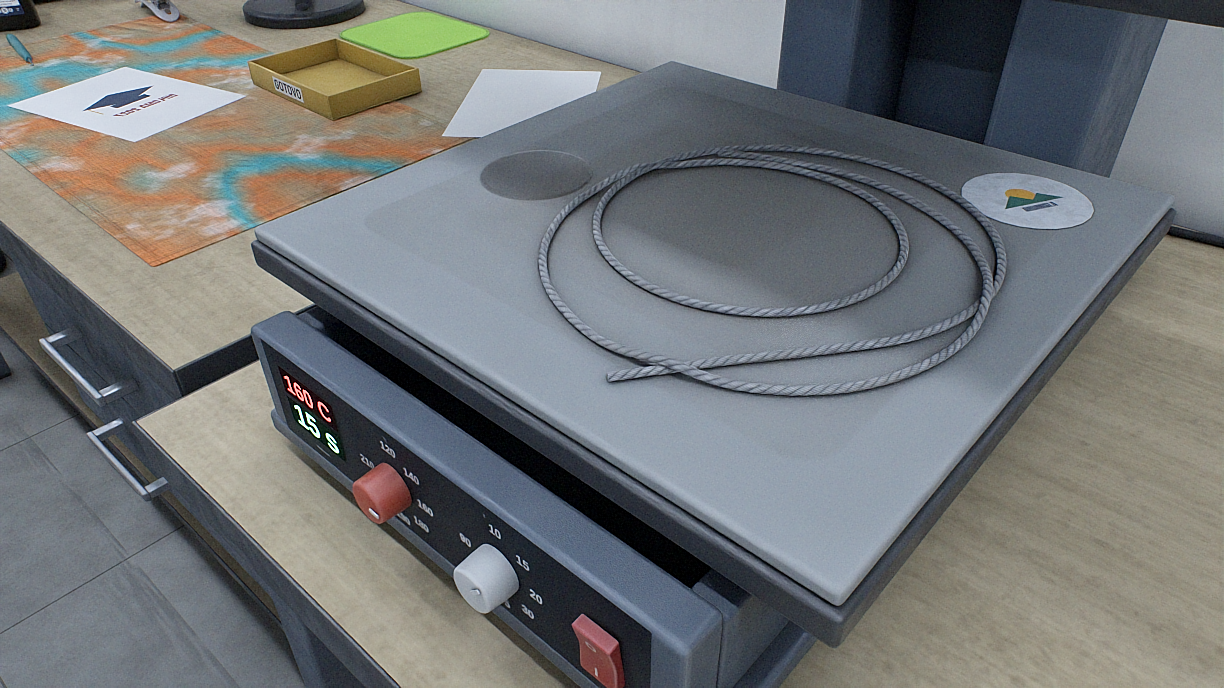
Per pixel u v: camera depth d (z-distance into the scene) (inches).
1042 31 22.00
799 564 11.40
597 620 13.11
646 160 21.60
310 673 26.72
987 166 21.04
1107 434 20.67
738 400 14.07
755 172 20.96
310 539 18.32
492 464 14.78
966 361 14.84
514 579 14.33
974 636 16.25
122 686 50.37
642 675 12.90
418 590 17.22
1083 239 18.14
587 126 23.40
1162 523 18.44
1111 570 17.46
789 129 23.05
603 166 21.34
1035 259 17.52
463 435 15.39
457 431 15.47
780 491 12.43
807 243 18.16
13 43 44.27
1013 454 20.15
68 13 50.16
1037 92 22.72
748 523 11.95
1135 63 23.13
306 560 17.87
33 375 73.97
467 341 15.48
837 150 21.93
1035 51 22.31
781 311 15.86
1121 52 21.52
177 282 26.65
